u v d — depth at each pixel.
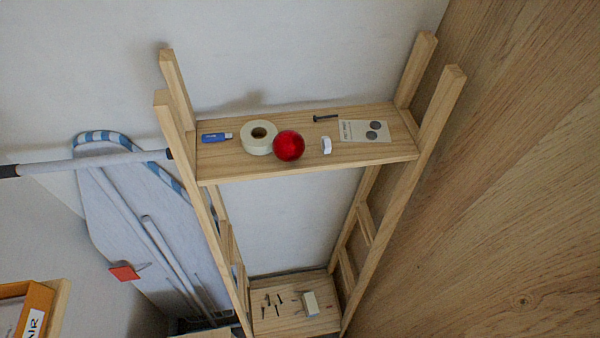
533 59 0.386
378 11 0.519
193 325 1.594
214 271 1.137
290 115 0.631
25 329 0.334
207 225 0.631
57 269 0.755
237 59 0.548
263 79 0.593
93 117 0.599
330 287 1.558
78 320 0.811
